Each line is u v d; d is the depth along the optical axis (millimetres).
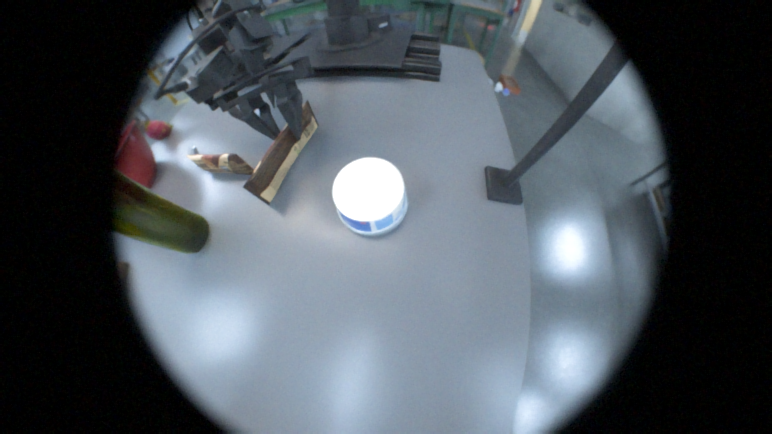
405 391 150
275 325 179
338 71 385
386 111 329
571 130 1535
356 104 342
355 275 207
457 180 261
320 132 309
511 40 2887
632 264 867
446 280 203
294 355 165
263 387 142
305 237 227
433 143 292
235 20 118
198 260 208
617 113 1438
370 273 208
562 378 625
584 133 1536
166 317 160
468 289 197
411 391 149
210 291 190
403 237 226
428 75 367
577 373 614
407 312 189
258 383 143
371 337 177
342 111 333
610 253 940
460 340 173
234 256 214
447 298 194
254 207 247
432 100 345
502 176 250
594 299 815
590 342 690
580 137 1495
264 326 177
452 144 291
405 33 441
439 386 151
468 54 470
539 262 969
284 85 179
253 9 111
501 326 176
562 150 1385
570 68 1641
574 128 1558
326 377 156
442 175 264
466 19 3517
